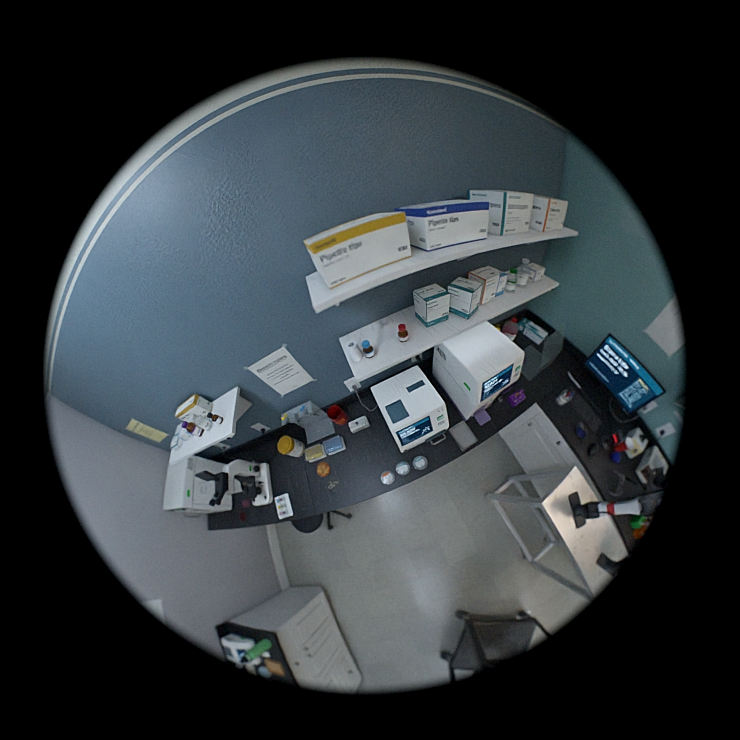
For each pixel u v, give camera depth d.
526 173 0.328
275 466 1.078
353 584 1.028
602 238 0.320
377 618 0.761
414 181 0.370
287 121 0.159
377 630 0.672
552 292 0.833
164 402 0.613
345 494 0.872
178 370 0.550
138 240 0.193
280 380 0.839
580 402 0.670
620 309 0.395
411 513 1.353
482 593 0.691
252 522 0.855
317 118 0.172
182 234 0.264
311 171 0.289
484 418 0.827
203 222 0.274
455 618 0.606
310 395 1.017
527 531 0.883
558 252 0.633
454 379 0.842
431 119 0.199
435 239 0.368
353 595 0.953
